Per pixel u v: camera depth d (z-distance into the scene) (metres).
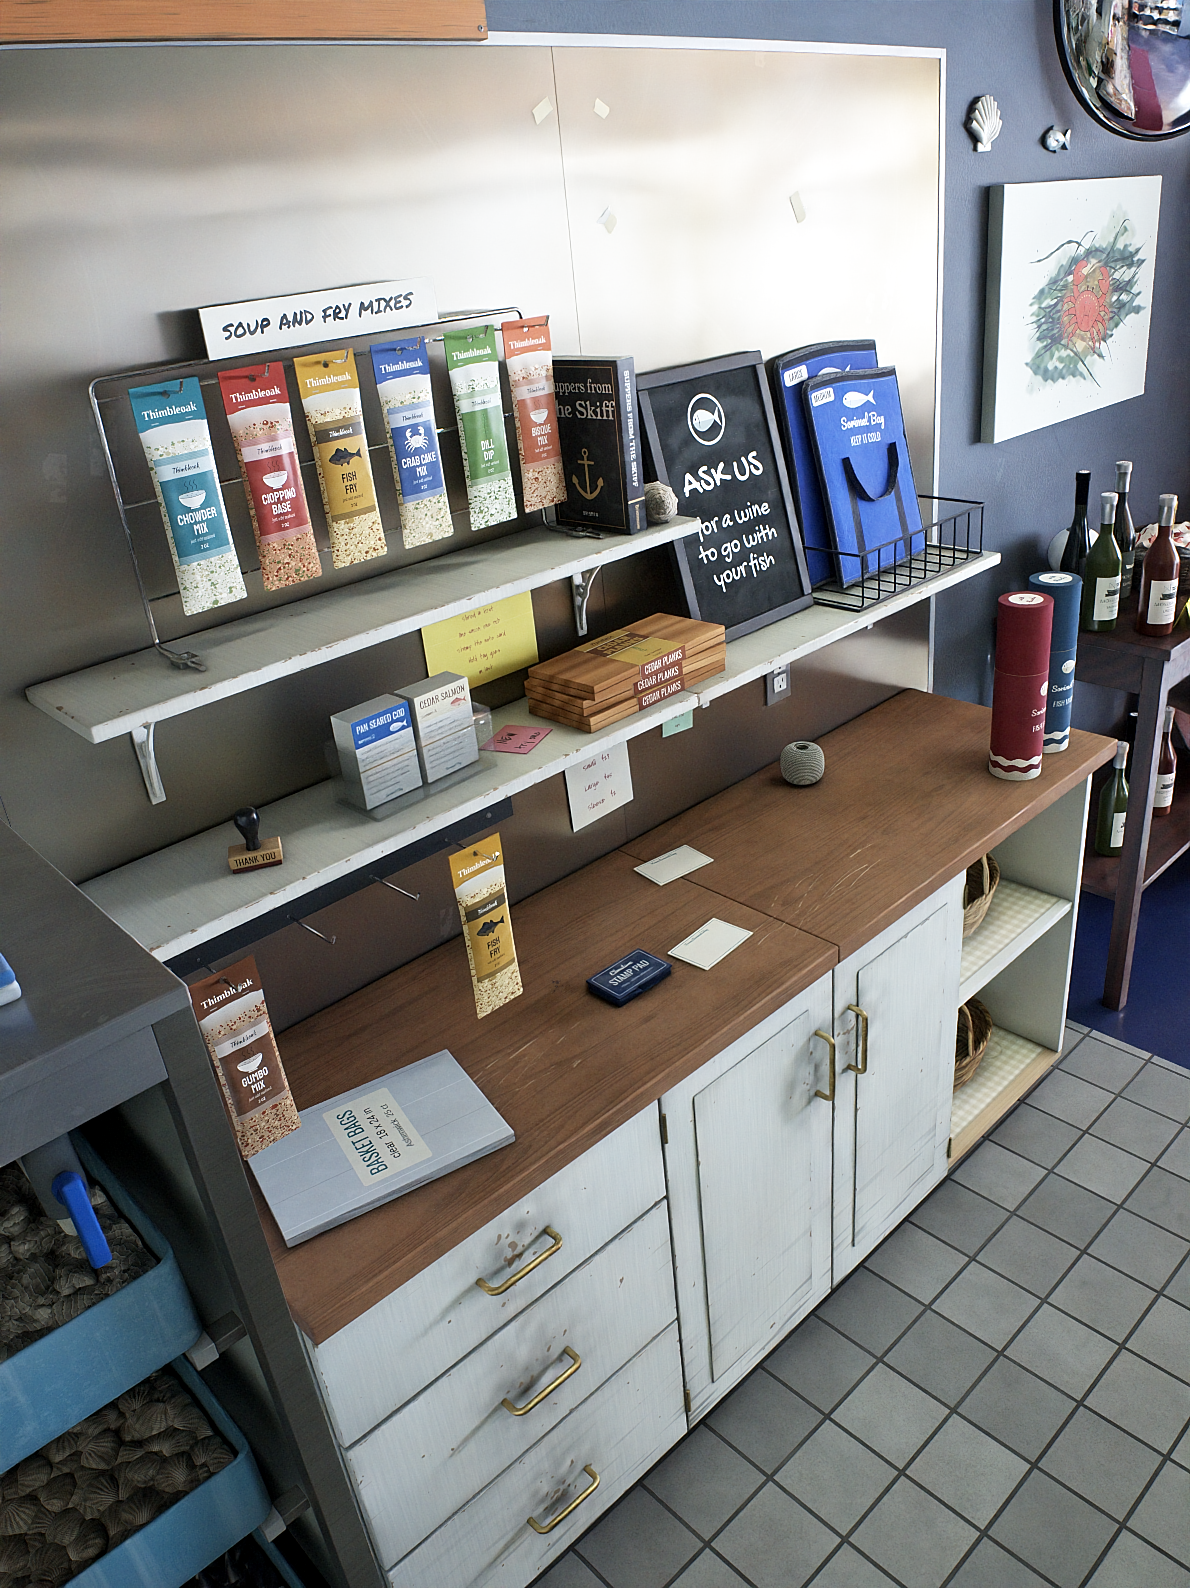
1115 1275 2.194
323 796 1.543
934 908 1.950
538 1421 1.568
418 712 1.498
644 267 1.733
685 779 2.123
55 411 1.231
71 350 1.225
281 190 1.331
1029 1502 1.821
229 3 1.215
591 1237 1.534
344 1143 1.414
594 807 1.973
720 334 1.880
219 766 1.480
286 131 1.315
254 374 1.261
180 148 1.241
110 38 1.147
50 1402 0.968
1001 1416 1.962
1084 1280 2.192
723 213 1.812
